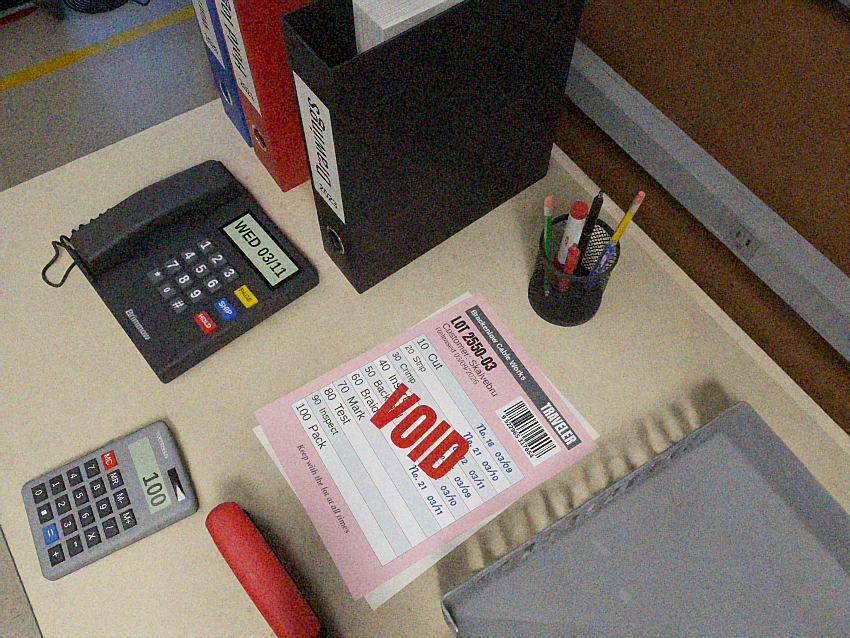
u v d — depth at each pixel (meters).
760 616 0.663
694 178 0.718
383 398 0.770
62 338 0.804
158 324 0.777
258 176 0.921
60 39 2.134
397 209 0.758
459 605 0.665
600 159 0.912
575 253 0.702
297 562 0.687
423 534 0.700
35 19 2.176
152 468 0.712
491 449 0.743
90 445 0.743
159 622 0.660
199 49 2.117
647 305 0.831
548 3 0.675
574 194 0.911
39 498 0.700
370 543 0.695
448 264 0.857
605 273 0.735
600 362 0.794
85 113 1.987
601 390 0.778
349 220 0.719
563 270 0.741
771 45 0.627
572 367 0.791
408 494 0.719
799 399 0.775
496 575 0.665
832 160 0.631
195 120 0.968
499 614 0.662
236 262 0.817
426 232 0.831
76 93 2.025
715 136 0.732
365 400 0.769
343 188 0.681
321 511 0.710
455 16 0.607
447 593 0.613
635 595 0.672
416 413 0.762
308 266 0.815
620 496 0.714
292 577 0.676
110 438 0.747
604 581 0.677
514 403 0.768
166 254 0.822
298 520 0.707
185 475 0.710
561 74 0.777
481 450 0.742
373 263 0.804
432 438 0.748
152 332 0.772
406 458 0.737
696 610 0.666
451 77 0.661
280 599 0.623
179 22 2.175
